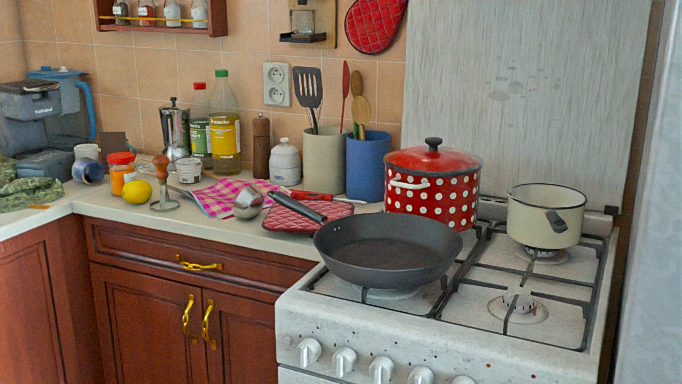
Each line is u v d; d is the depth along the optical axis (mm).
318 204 1480
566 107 1356
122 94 1967
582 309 1015
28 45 2074
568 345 962
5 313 1499
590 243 1232
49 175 1657
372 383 1027
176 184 1714
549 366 894
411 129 1511
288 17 1643
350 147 1553
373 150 1533
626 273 1084
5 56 2034
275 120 1763
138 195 1537
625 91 1302
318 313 1036
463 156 1290
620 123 1319
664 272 771
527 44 1361
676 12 692
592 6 1294
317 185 1615
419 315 1020
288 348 1080
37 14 2020
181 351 1617
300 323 1054
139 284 1602
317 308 1043
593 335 964
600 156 1349
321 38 1589
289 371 1093
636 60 1282
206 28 1735
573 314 1050
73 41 1989
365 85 1622
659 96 726
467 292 1122
